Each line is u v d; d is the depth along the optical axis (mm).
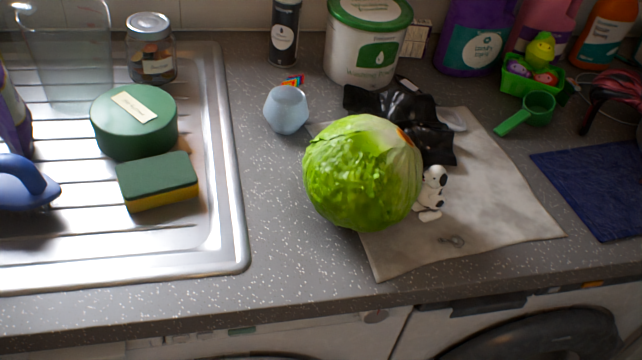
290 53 928
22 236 623
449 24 942
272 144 797
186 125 807
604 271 726
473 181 797
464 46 949
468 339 991
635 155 897
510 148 868
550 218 762
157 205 680
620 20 1010
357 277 646
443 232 715
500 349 930
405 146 636
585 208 784
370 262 663
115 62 898
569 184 817
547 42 938
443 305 837
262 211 701
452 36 944
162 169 689
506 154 853
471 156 839
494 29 934
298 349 847
